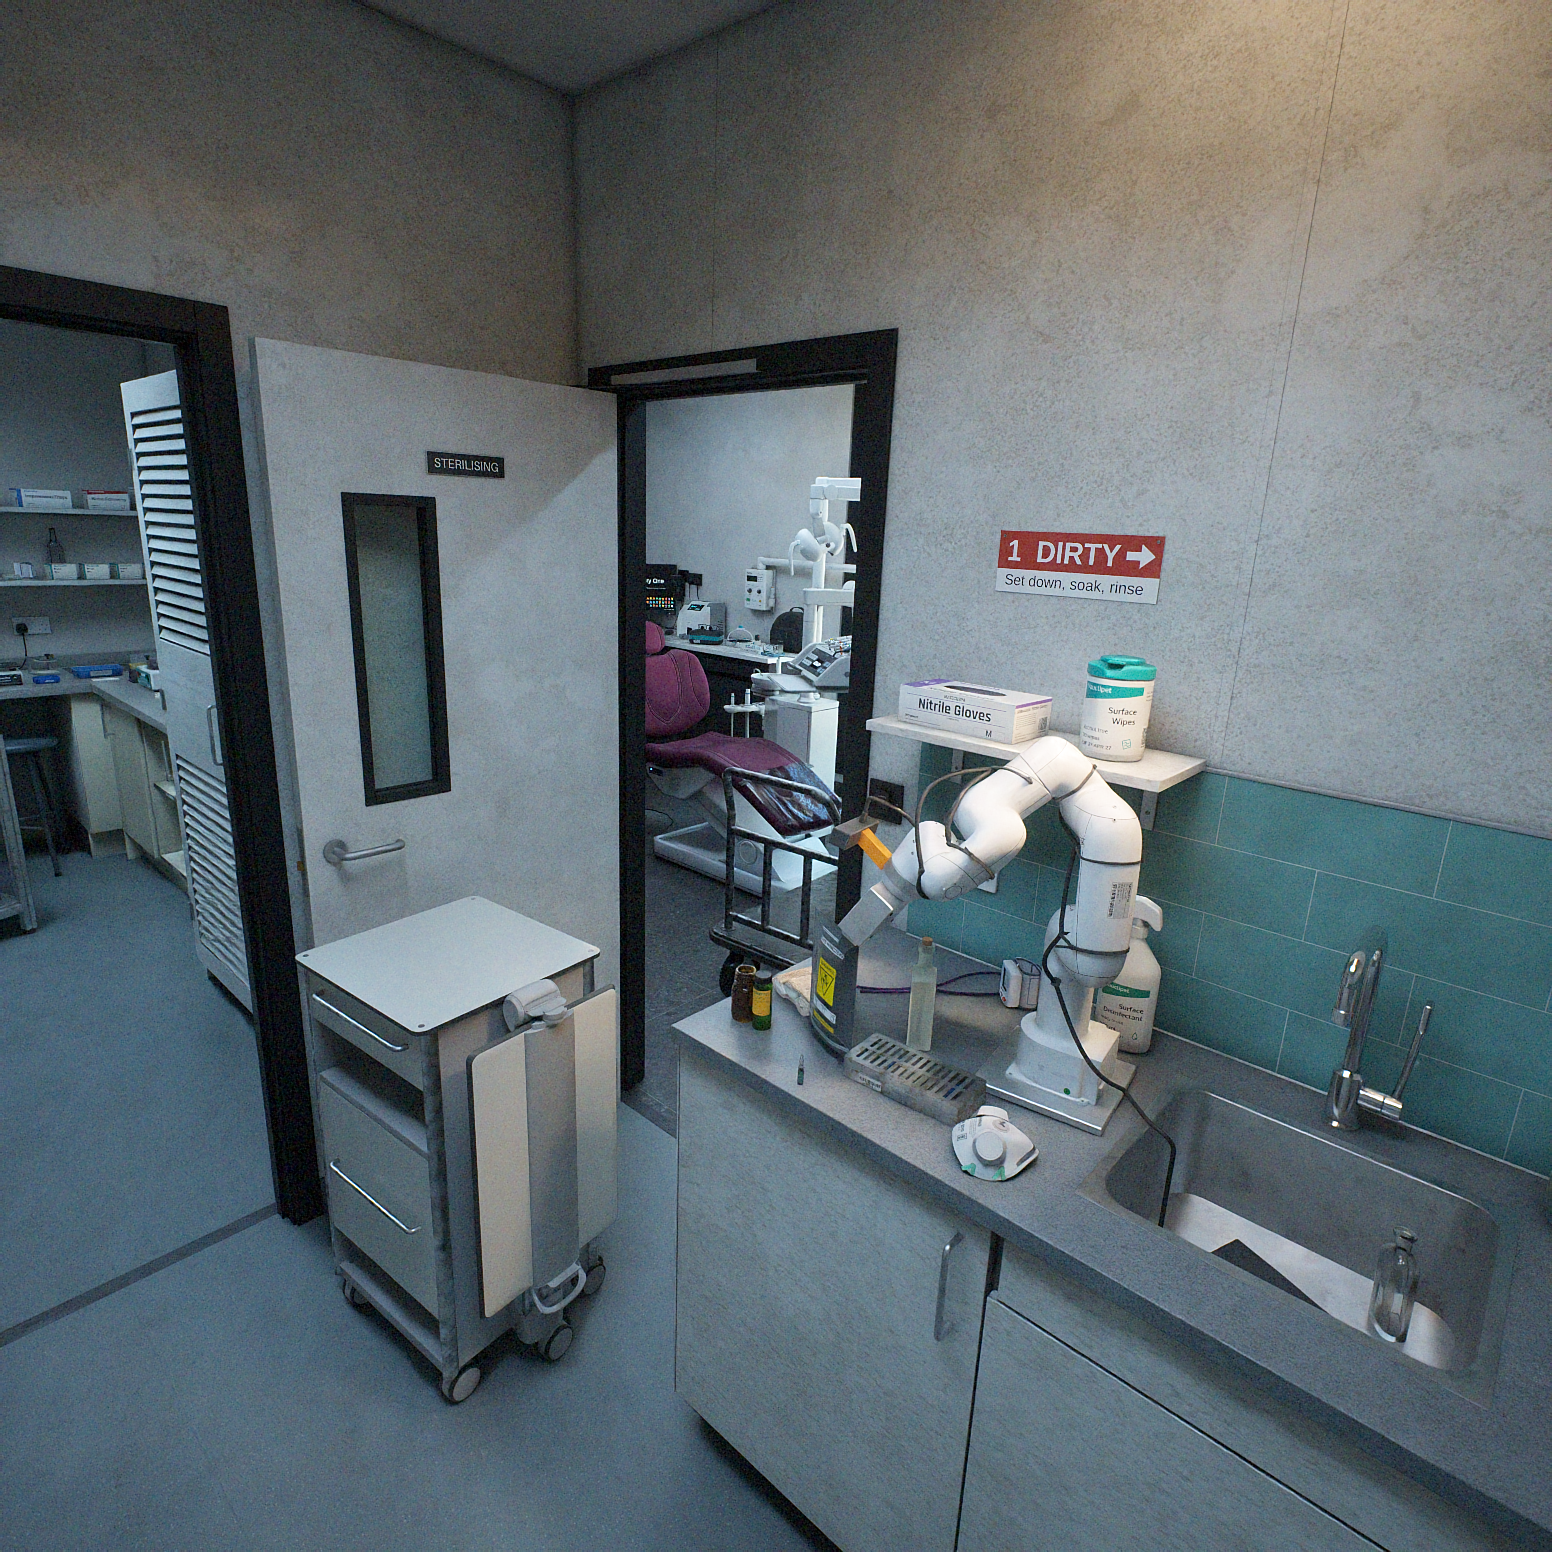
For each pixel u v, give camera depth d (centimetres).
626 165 217.0
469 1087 160.8
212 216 176.4
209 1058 298.7
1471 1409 92.9
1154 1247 112.5
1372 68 121.4
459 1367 184.4
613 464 234.7
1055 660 164.9
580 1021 179.4
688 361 212.3
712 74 195.2
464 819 225.0
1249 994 151.0
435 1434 180.1
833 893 379.4
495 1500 168.5
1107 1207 118.6
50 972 348.3
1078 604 160.4
